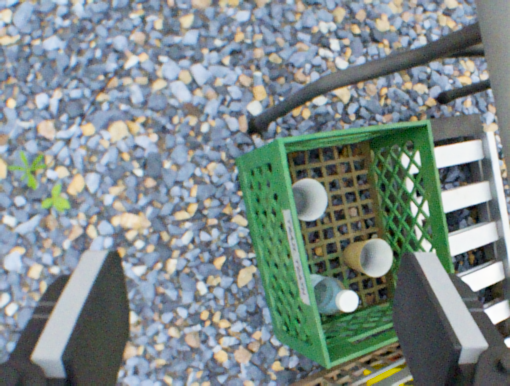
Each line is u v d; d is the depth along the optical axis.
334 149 0.991
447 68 1.164
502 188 1.187
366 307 1.059
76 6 0.663
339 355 0.800
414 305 0.109
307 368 1.002
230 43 0.852
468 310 0.106
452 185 1.207
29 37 0.627
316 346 0.782
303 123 0.959
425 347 0.102
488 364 0.084
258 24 0.879
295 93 0.702
